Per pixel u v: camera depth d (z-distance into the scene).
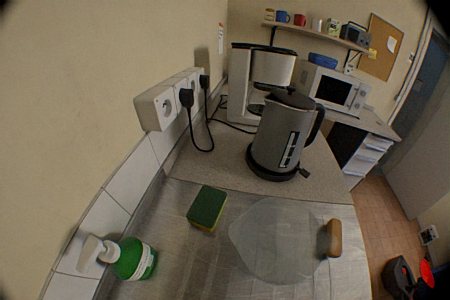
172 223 0.298
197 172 0.410
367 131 0.729
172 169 0.418
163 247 0.256
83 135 0.149
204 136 0.538
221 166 0.428
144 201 0.301
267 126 0.324
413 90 0.927
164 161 0.387
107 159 0.199
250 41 0.937
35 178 0.085
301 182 0.378
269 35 0.866
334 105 0.757
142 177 0.295
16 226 0.055
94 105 0.157
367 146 0.771
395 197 1.100
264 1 0.687
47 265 0.080
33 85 0.068
